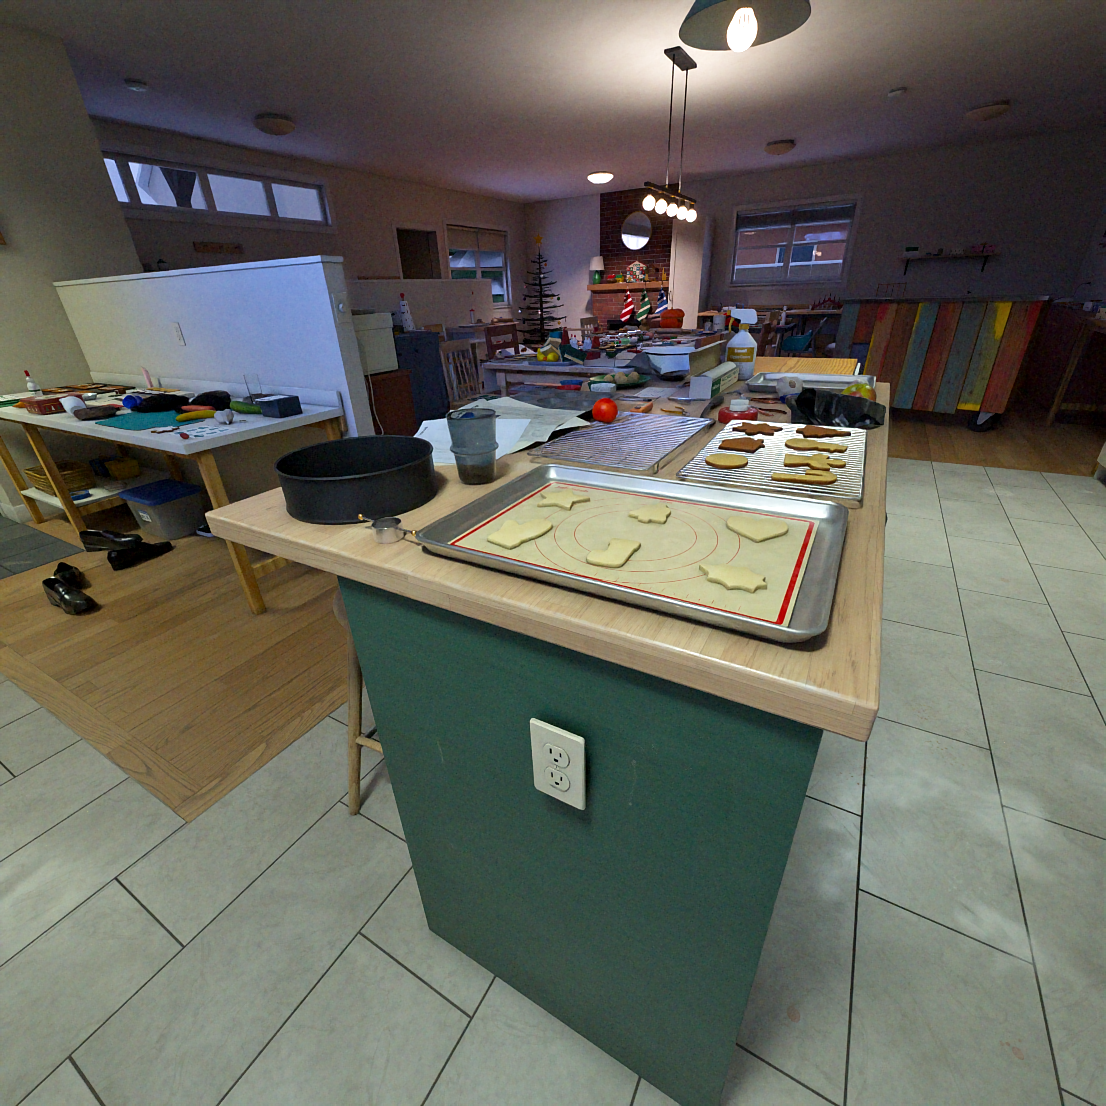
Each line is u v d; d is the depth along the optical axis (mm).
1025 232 6460
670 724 511
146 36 3047
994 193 6453
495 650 600
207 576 2572
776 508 709
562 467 859
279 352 2432
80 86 3691
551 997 930
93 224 3318
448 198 7823
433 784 815
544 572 542
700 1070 770
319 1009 985
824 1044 913
